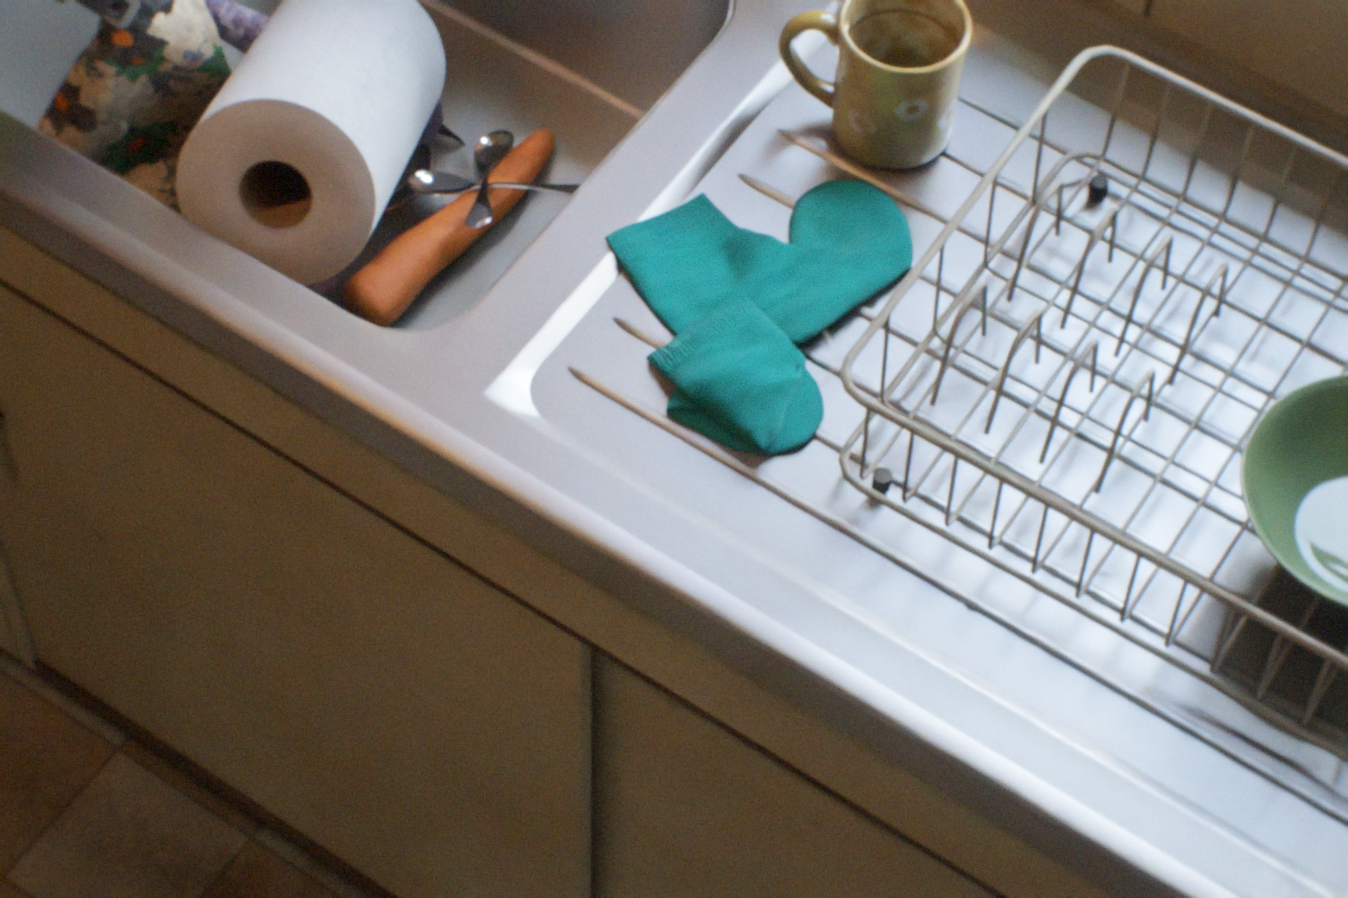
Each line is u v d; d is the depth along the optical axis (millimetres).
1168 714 1543
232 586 2056
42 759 2516
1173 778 1524
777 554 1597
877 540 1602
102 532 2135
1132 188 1726
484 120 1981
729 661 1591
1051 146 1769
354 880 2344
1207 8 1777
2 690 2554
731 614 1565
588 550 1597
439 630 1891
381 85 1773
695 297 1691
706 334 1660
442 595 1848
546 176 1954
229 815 2490
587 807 1975
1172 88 1792
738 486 1622
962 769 1519
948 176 1755
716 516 1610
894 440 1618
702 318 1674
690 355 1654
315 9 1827
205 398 1837
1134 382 1671
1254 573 1598
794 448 1638
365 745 2124
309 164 1705
